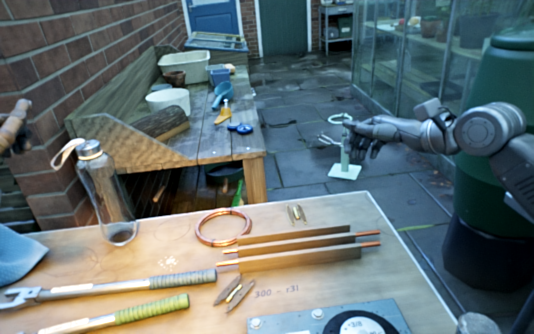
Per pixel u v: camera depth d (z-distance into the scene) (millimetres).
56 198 1014
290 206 784
